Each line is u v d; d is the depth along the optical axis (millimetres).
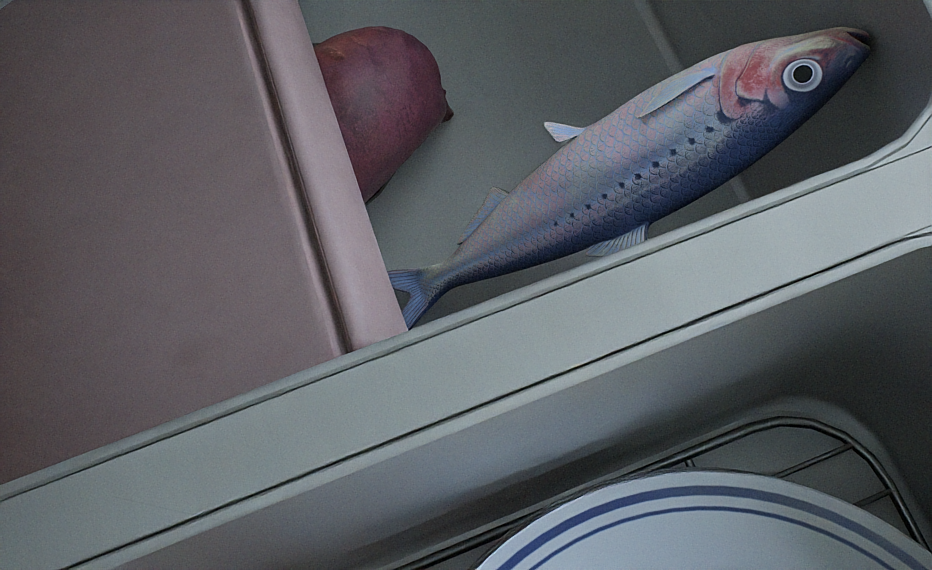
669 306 291
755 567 402
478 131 527
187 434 278
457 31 548
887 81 363
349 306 345
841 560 401
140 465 275
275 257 364
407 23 550
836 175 307
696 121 385
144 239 395
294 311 353
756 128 376
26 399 394
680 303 292
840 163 411
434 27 549
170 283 382
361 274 356
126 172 411
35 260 418
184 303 375
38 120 446
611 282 294
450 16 551
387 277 377
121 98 427
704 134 384
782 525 405
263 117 389
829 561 401
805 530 404
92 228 409
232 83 402
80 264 406
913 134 312
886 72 362
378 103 444
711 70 385
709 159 386
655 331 289
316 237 361
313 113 392
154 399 367
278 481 274
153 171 405
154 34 431
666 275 295
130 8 444
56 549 267
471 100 533
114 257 399
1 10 484
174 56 421
